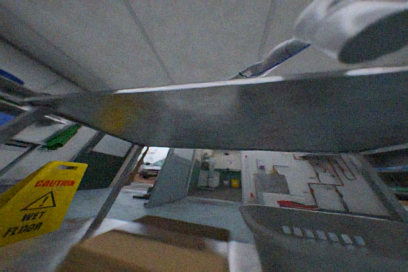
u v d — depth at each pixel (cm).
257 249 31.7
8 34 140.7
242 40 127.9
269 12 104.9
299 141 60.7
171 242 22.4
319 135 51.5
